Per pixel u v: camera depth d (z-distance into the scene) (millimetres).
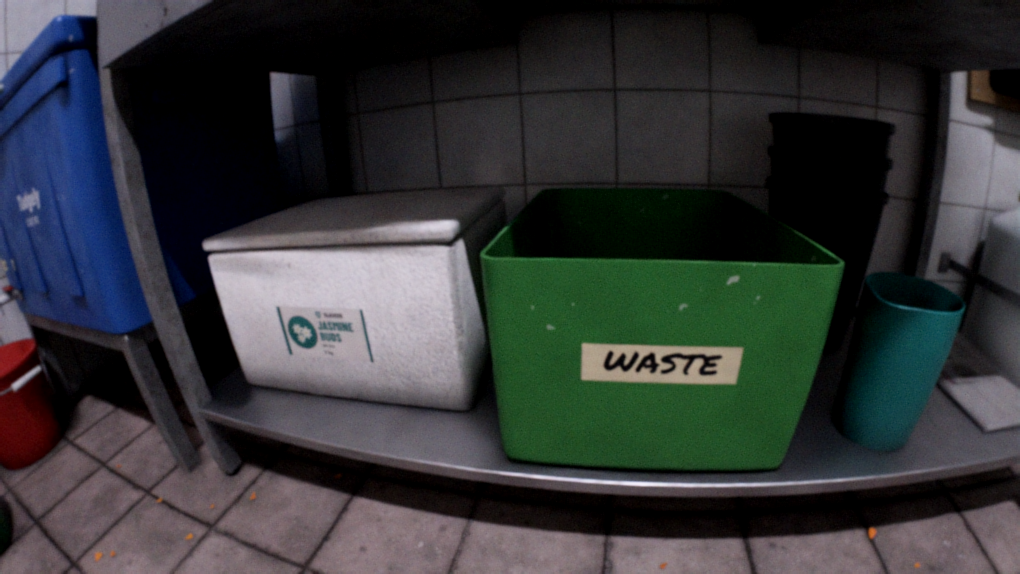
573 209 767
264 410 570
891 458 369
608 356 379
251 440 728
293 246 517
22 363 552
